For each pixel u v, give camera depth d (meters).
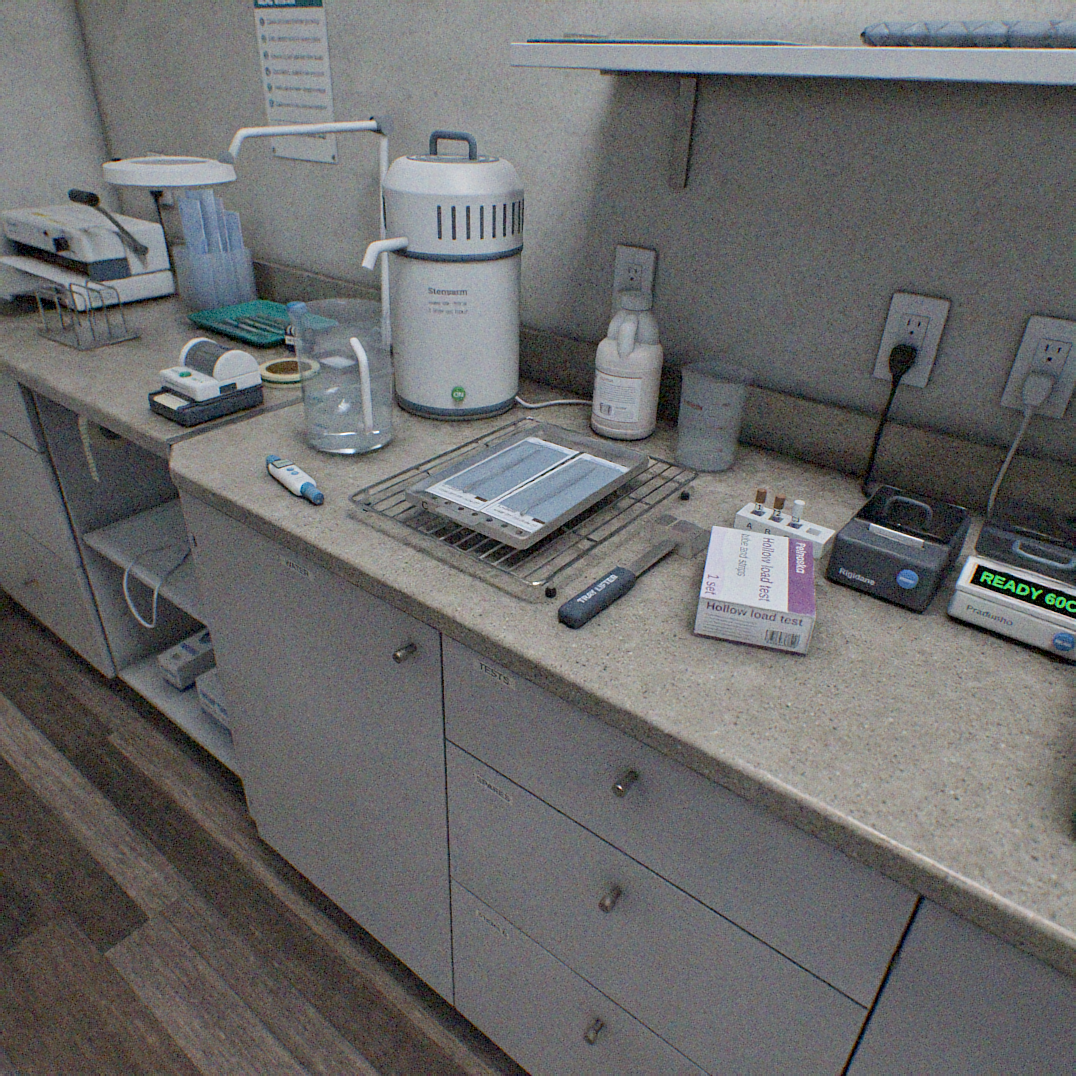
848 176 1.023
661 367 1.198
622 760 0.781
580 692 0.749
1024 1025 0.607
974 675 0.767
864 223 1.032
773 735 0.689
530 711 0.844
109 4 1.850
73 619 1.913
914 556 0.836
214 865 1.600
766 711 0.715
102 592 1.816
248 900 1.535
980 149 0.926
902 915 0.639
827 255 1.076
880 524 0.894
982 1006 0.624
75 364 1.461
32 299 1.837
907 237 1.008
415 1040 1.324
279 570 1.073
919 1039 0.679
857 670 0.768
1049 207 0.906
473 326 1.202
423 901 1.191
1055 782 0.652
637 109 1.162
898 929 0.647
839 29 0.967
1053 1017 0.588
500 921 1.064
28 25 1.876
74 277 1.774
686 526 0.995
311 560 0.970
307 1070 1.280
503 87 1.286
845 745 0.681
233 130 1.746
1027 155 0.901
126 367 1.455
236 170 1.793
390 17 1.372
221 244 1.775
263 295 1.877
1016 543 0.794
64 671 2.089
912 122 0.957
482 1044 1.321
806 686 0.746
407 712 1.006
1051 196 0.901
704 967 0.826
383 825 1.176
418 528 0.926
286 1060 1.291
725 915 0.774
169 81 1.820
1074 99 0.857
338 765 1.194
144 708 1.979
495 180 1.124
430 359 1.227
